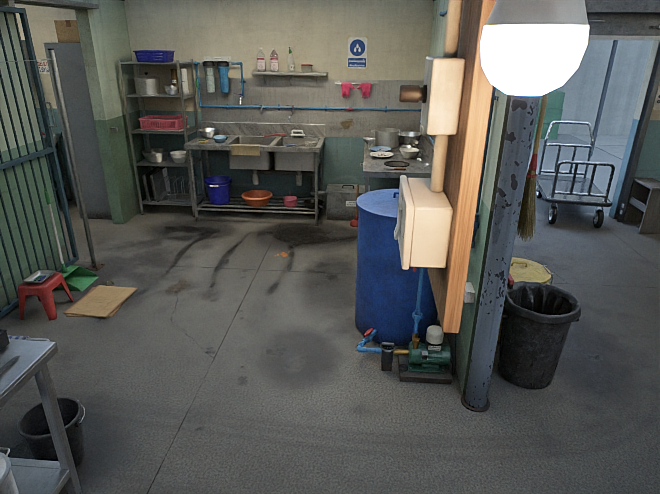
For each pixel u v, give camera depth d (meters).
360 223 3.050
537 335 2.620
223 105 5.332
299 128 5.345
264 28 5.008
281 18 4.957
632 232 5.102
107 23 4.727
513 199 2.157
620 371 2.947
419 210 0.479
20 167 3.619
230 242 4.771
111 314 3.497
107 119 4.798
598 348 3.166
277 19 4.964
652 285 3.993
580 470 2.264
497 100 2.244
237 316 3.499
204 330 3.328
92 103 4.718
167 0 4.982
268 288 3.896
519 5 0.269
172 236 4.904
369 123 5.294
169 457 2.317
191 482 2.187
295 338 3.247
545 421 2.554
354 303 3.684
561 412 2.617
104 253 4.505
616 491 2.160
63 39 4.752
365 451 2.359
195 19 5.031
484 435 2.461
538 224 5.304
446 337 3.271
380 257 2.954
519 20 0.269
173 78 5.161
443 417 2.576
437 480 2.207
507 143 2.095
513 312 2.639
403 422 2.540
